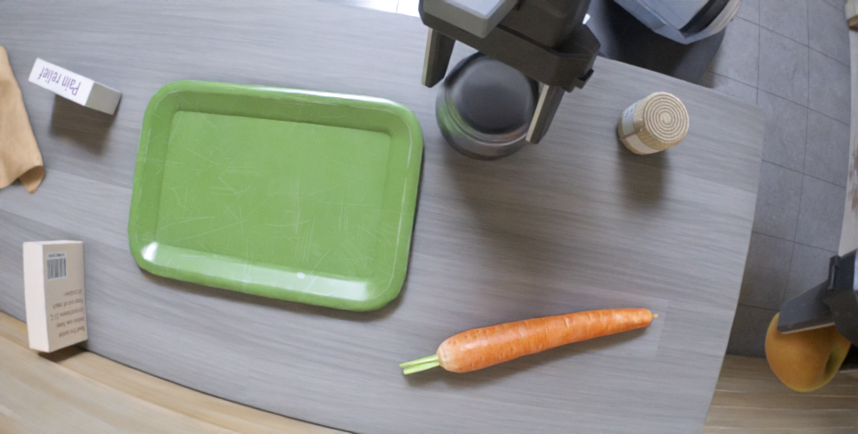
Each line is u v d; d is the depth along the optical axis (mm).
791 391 893
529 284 470
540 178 472
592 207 472
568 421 467
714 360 468
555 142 473
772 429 635
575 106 474
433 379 468
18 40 476
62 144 473
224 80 475
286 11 476
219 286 456
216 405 451
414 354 469
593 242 471
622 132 459
